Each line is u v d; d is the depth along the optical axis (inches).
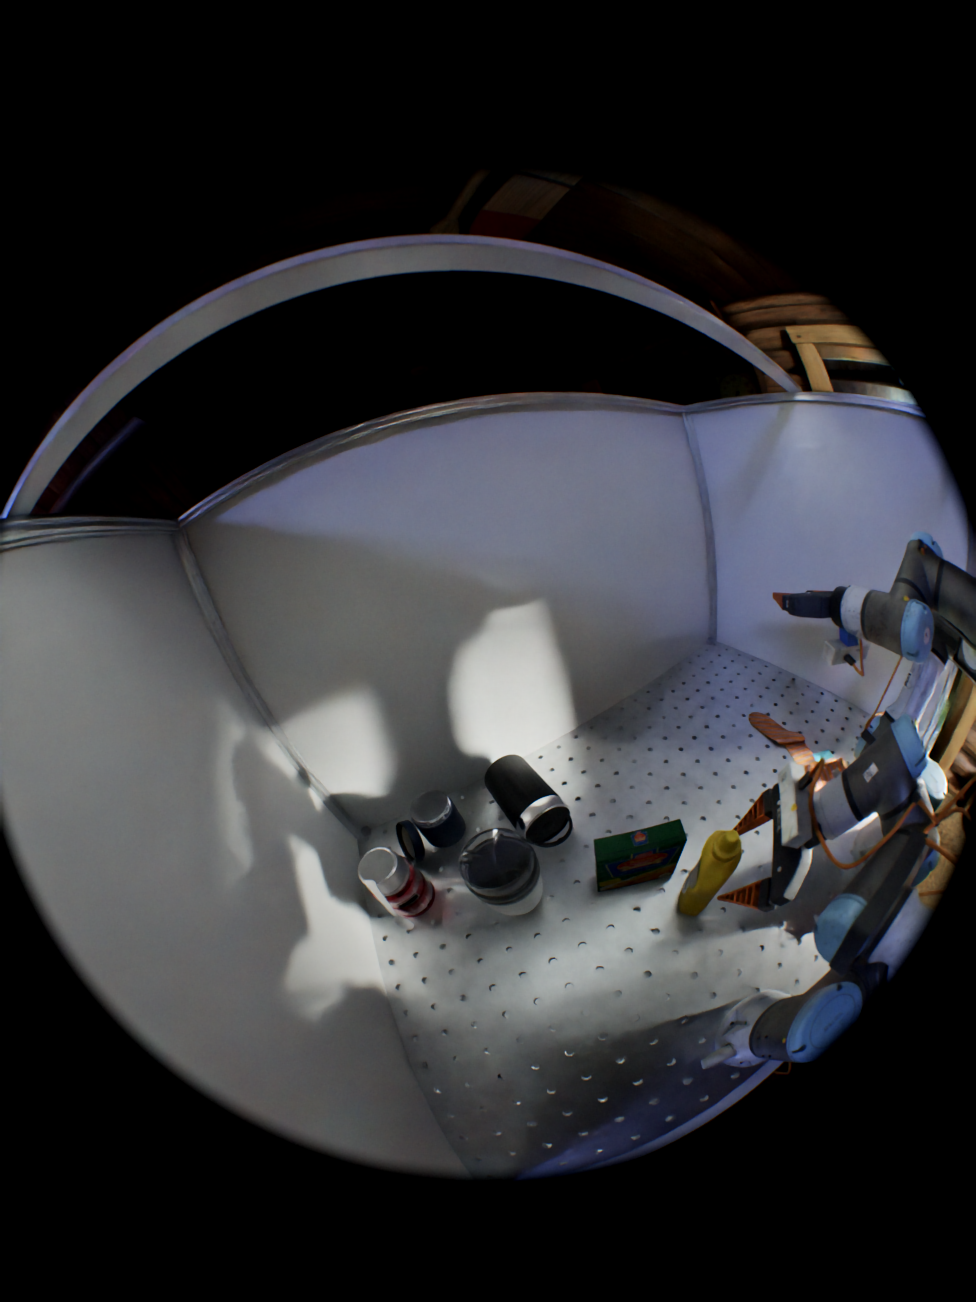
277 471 14.20
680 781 21.24
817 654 20.49
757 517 21.75
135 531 7.91
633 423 21.04
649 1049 5.94
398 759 24.83
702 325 5.58
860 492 9.13
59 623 3.25
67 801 2.38
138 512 44.38
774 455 15.91
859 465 7.78
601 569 25.33
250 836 11.80
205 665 13.93
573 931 14.53
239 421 35.55
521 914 15.85
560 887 17.58
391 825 26.33
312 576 17.78
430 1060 7.89
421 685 23.30
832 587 16.39
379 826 26.50
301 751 21.48
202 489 58.46
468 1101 4.99
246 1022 3.50
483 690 25.36
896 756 3.52
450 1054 8.29
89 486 19.93
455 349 42.81
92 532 4.60
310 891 13.92
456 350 43.36
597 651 28.30
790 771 8.22
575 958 12.88
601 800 22.71
